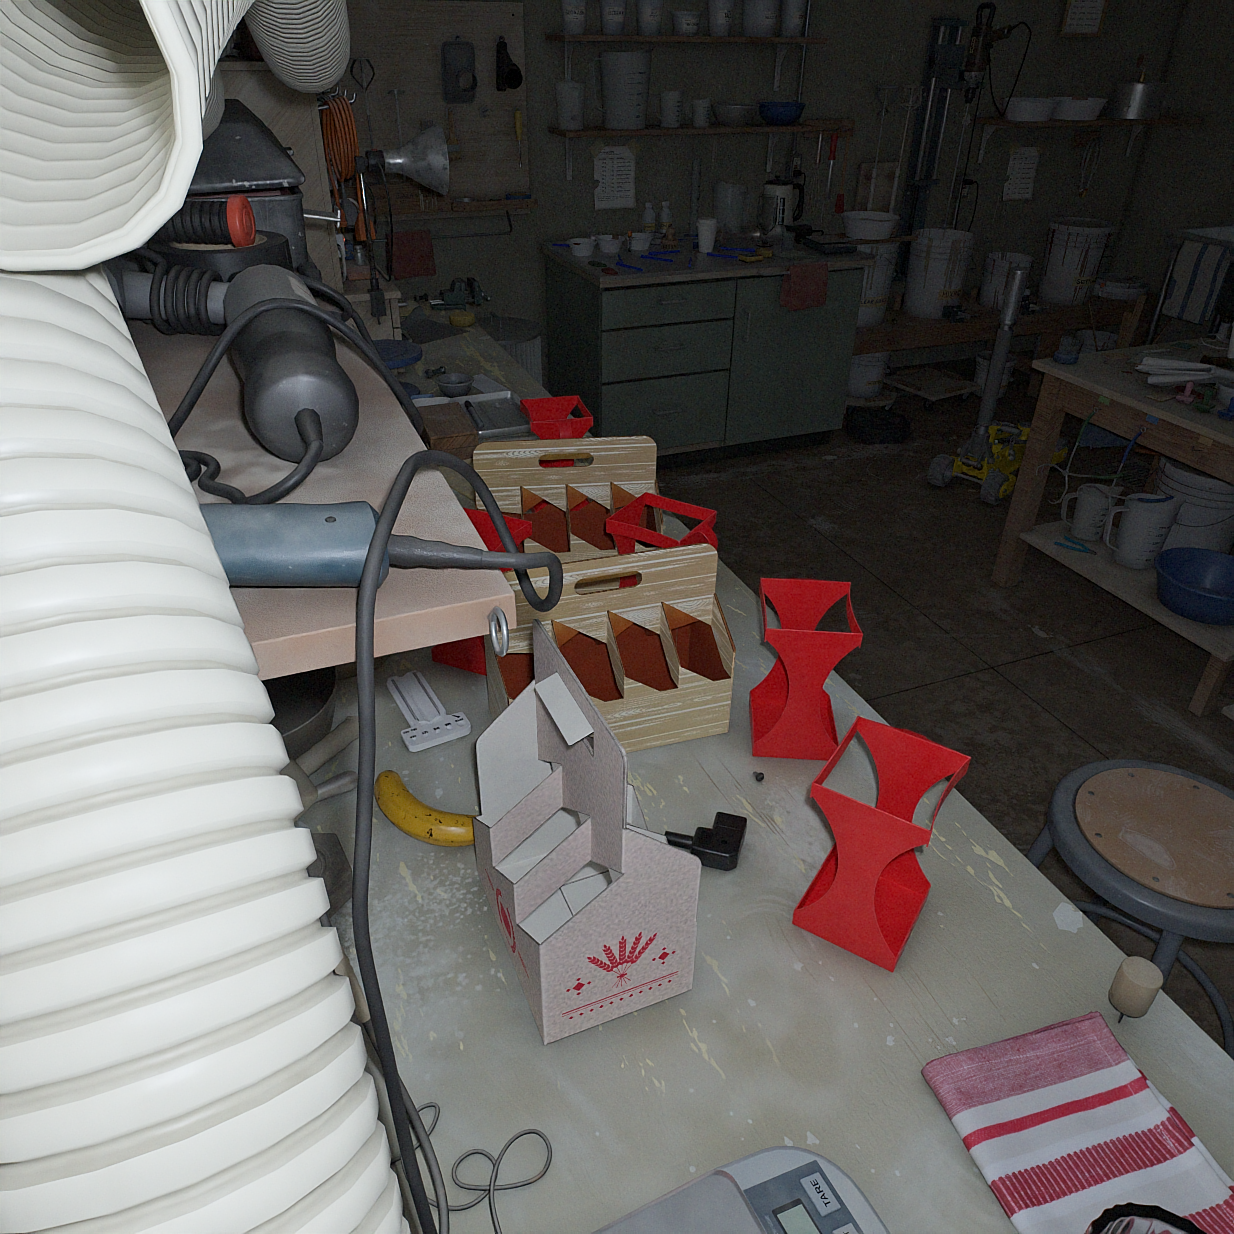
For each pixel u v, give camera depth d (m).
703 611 1.094
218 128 0.905
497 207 3.711
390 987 0.816
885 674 2.795
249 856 0.189
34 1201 0.161
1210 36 4.514
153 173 0.211
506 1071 0.752
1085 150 4.811
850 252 3.863
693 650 1.187
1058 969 0.840
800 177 4.290
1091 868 1.375
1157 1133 0.703
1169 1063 0.765
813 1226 0.612
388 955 0.844
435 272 3.778
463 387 2.086
